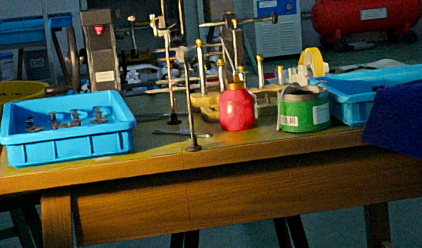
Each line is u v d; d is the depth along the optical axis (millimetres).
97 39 1961
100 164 1561
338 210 3401
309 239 3118
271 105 1830
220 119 1739
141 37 6870
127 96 1987
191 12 6479
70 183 1557
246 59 7491
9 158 1576
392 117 1643
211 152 1596
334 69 2232
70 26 1977
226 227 3321
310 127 1643
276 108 1831
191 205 1651
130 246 3208
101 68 1960
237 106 1699
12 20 6453
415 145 1658
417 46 7368
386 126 1645
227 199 1662
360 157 1697
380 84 1885
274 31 7205
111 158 1587
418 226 3151
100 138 1584
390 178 1719
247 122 1671
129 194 1623
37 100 1887
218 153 1599
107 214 1623
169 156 1582
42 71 7075
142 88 4491
